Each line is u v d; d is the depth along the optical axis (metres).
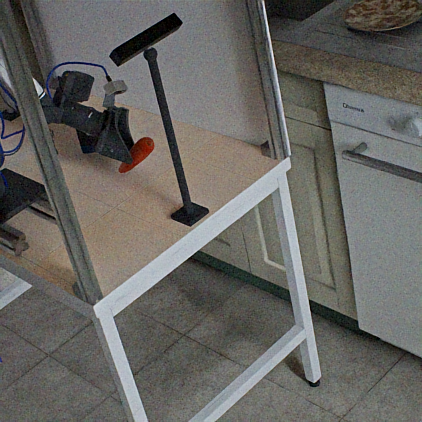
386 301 2.372
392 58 2.011
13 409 2.687
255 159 2.167
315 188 2.373
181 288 2.999
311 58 2.095
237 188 2.082
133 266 1.921
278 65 2.158
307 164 2.342
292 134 2.318
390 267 2.291
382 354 2.574
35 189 2.165
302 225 2.485
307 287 2.616
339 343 2.646
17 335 2.967
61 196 1.718
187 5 2.126
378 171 2.145
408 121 1.965
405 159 2.061
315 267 2.541
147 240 1.987
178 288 3.002
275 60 2.157
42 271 1.971
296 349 2.662
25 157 2.405
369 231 2.278
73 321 2.970
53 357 2.844
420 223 2.132
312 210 2.422
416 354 2.537
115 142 2.108
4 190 2.148
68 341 2.893
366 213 2.252
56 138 2.456
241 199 2.072
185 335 2.809
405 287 2.289
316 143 2.270
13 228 2.057
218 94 2.219
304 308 2.378
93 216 2.107
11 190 2.164
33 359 2.855
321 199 2.382
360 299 2.447
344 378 2.530
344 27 2.204
